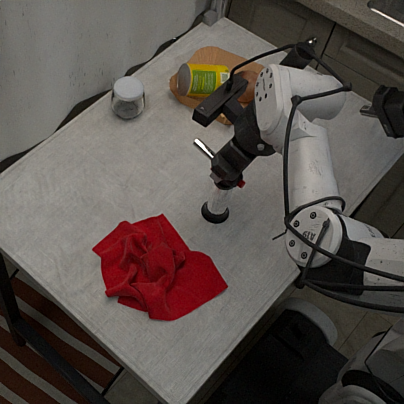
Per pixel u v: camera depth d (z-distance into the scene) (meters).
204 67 1.299
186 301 1.083
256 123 0.895
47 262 1.126
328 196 0.754
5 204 1.197
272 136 0.821
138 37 1.349
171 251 1.084
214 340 1.046
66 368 1.623
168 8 1.379
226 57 1.403
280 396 1.624
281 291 1.100
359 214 1.892
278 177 1.245
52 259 1.130
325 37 1.559
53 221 1.177
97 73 1.313
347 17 1.414
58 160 1.261
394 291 0.603
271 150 0.932
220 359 1.027
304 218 0.715
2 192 1.213
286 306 1.796
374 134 1.315
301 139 0.794
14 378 1.818
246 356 1.687
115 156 1.270
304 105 0.839
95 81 1.330
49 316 1.932
